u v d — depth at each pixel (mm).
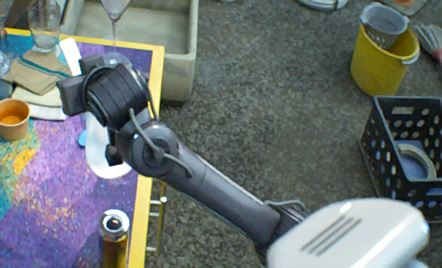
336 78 3213
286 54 3287
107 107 825
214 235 2456
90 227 1167
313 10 3598
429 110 2838
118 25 3133
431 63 3420
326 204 2641
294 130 2913
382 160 2664
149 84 1454
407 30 3150
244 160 2744
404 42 3179
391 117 2832
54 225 1158
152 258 2346
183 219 2487
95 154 1019
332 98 3103
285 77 3160
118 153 904
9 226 1143
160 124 863
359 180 2759
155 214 1524
